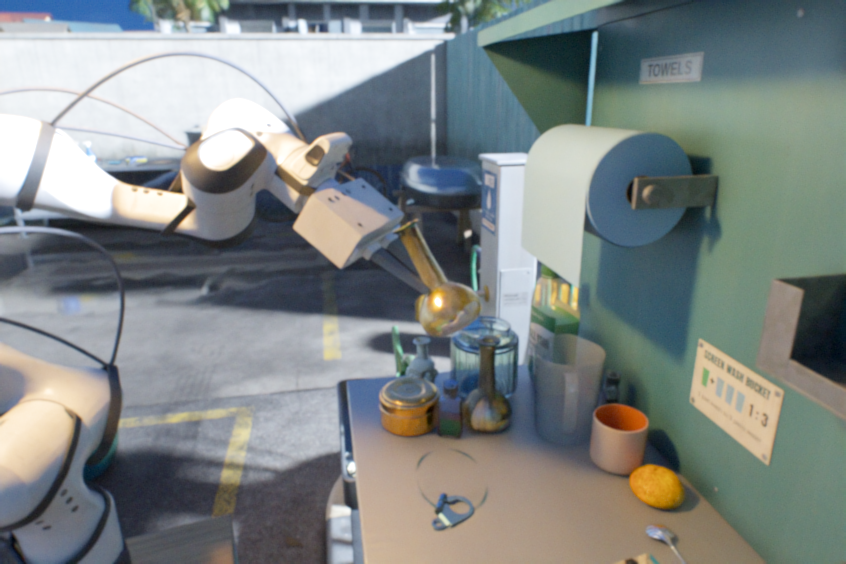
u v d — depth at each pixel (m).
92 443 0.717
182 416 2.733
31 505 0.614
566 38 1.004
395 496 0.806
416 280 0.764
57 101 6.658
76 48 6.527
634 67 0.892
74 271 5.121
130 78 6.716
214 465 2.369
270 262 5.303
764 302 0.656
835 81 0.547
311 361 3.293
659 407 0.886
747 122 0.664
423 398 0.944
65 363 3.315
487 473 0.853
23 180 0.659
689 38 0.756
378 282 4.690
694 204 0.724
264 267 5.157
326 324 3.830
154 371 3.200
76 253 5.738
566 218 0.782
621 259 0.971
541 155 0.875
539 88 1.023
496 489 0.818
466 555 0.701
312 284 4.665
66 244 6.110
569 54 1.014
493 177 1.509
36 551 0.693
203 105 6.942
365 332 3.690
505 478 0.841
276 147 0.772
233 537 1.023
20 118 0.676
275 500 2.157
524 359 1.647
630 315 0.954
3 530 0.615
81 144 6.842
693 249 0.777
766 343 0.546
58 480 0.644
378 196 0.833
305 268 5.108
